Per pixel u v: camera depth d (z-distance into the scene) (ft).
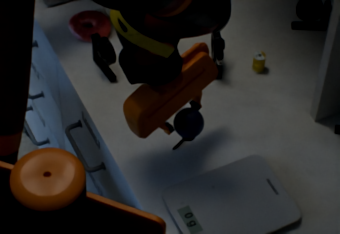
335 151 5.853
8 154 4.001
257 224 5.396
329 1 6.425
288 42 6.499
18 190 3.119
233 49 6.438
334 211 5.544
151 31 4.894
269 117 6.028
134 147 5.831
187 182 5.586
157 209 5.519
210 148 5.842
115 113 6.017
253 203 5.496
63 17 6.609
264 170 5.663
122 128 5.933
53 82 6.847
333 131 5.963
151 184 5.642
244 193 5.543
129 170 5.709
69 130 6.382
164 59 5.111
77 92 6.132
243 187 5.572
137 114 5.278
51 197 3.098
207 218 5.415
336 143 5.897
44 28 6.529
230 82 6.228
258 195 5.536
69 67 6.281
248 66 6.332
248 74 6.282
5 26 3.787
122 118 5.989
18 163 3.197
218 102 6.104
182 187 5.560
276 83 6.233
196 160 5.775
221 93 6.159
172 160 5.770
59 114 7.039
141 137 5.407
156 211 5.510
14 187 3.131
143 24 4.878
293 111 6.069
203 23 4.406
